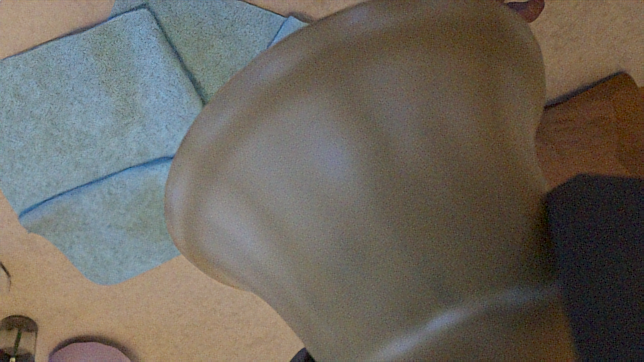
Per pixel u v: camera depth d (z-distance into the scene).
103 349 0.493
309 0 0.325
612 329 0.050
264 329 0.505
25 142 0.377
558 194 0.090
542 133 0.350
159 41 0.325
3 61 0.343
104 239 0.431
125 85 0.345
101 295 0.475
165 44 0.327
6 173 0.393
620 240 0.063
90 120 0.365
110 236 0.426
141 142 0.377
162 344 0.517
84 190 0.393
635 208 0.067
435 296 0.084
